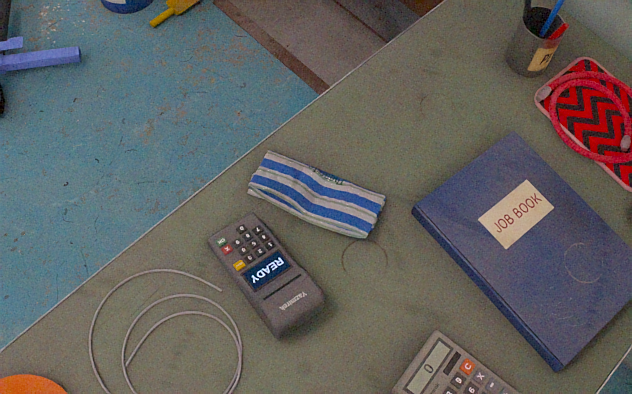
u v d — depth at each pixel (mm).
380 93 1102
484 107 1104
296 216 986
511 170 1020
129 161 2081
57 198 2002
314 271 947
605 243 972
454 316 930
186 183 2059
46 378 846
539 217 985
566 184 1016
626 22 1177
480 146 1067
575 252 962
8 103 2151
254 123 2179
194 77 2250
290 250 960
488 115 1097
